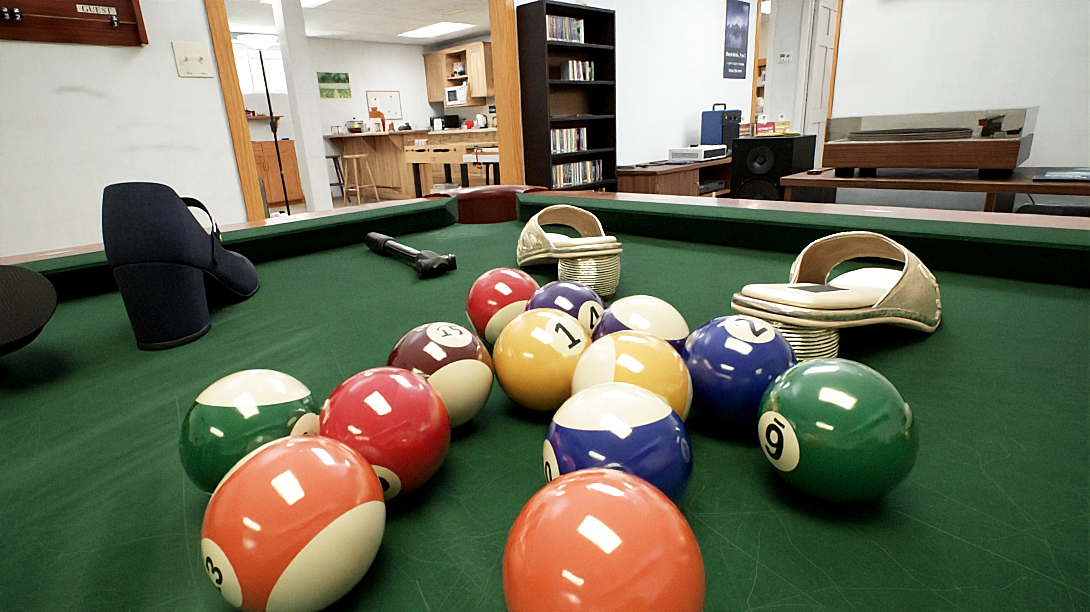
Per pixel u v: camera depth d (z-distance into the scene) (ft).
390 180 26.001
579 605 0.435
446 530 0.727
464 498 0.788
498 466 0.857
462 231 2.851
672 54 13.223
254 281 1.892
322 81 27.570
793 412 0.688
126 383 1.236
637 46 12.248
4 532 0.772
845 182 5.237
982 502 0.725
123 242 1.332
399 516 0.758
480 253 2.326
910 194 6.193
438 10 22.395
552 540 0.464
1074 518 0.690
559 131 10.674
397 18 23.528
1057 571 0.614
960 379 1.048
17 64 5.507
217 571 0.535
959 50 5.614
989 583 0.603
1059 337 1.208
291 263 2.334
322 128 27.964
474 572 0.655
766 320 1.008
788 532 0.691
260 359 1.329
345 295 1.822
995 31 5.396
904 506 0.725
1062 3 5.042
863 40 6.164
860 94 6.304
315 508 0.546
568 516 0.473
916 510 0.717
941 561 0.635
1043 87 5.254
